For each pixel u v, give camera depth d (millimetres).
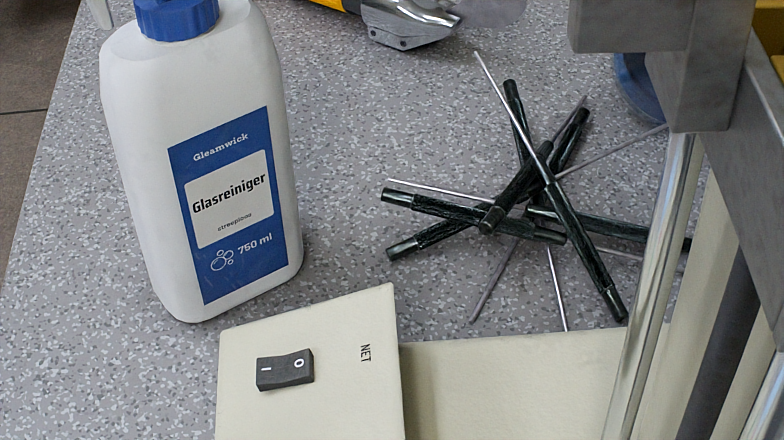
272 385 472
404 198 634
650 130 658
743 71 196
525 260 641
